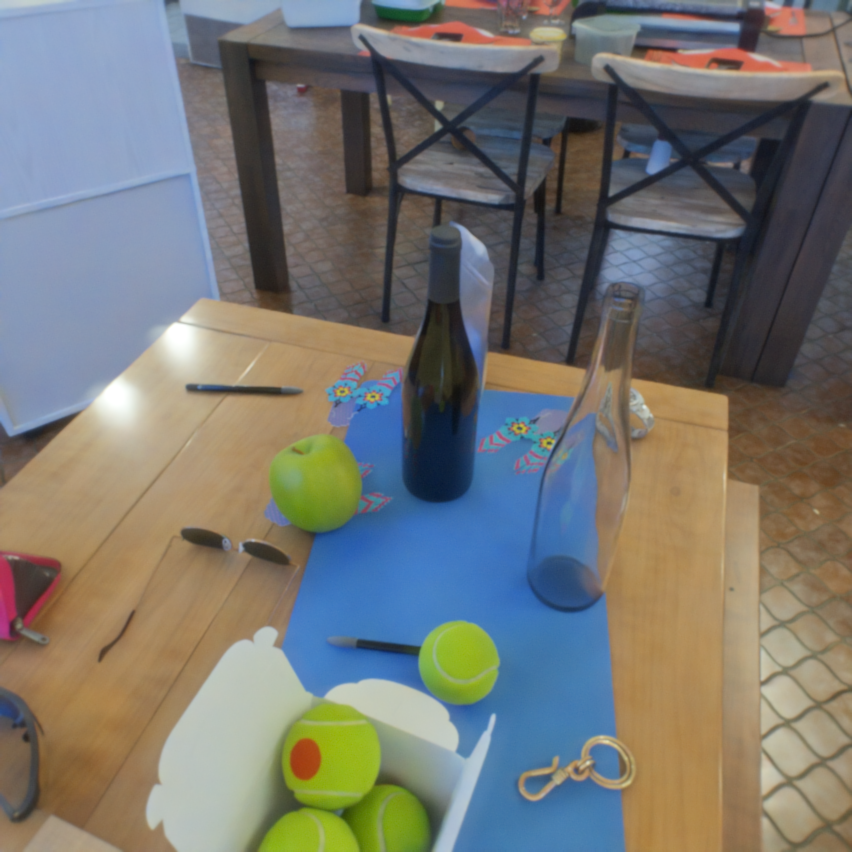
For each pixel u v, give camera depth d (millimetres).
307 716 524
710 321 2505
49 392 1971
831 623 1627
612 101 1821
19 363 1884
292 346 1065
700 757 631
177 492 849
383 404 964
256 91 2207
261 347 1062
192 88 4189
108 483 859
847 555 1768
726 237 1998
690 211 2057
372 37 1889
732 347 2216
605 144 1909
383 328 2451
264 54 2109
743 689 1006
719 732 648
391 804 531
